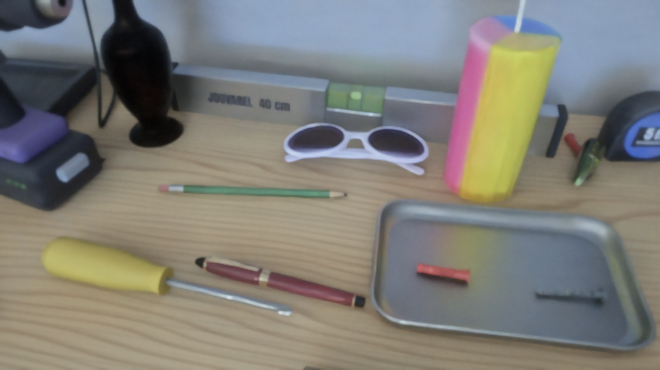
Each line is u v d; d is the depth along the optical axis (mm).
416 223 453
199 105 577
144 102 502
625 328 374
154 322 378
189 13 616
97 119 577
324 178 503
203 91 564
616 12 536
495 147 436
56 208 468
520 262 420
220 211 467
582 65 578
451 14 565
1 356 356
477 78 409
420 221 455
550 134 512
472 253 427
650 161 524
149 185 493
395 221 454
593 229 442
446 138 540
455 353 361
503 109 412
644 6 527
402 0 564
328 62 628
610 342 365
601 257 425
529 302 390
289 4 589
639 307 378
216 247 434
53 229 448
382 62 616
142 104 504
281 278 394
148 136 537
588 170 479
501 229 448
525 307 387
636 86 583
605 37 554
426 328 364
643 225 457
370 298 396
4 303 389
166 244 436
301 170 512
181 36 638
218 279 408
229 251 431
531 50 382
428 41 590
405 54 604
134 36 468
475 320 378
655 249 436
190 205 472
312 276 411
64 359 355
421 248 431
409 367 352
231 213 465
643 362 357
